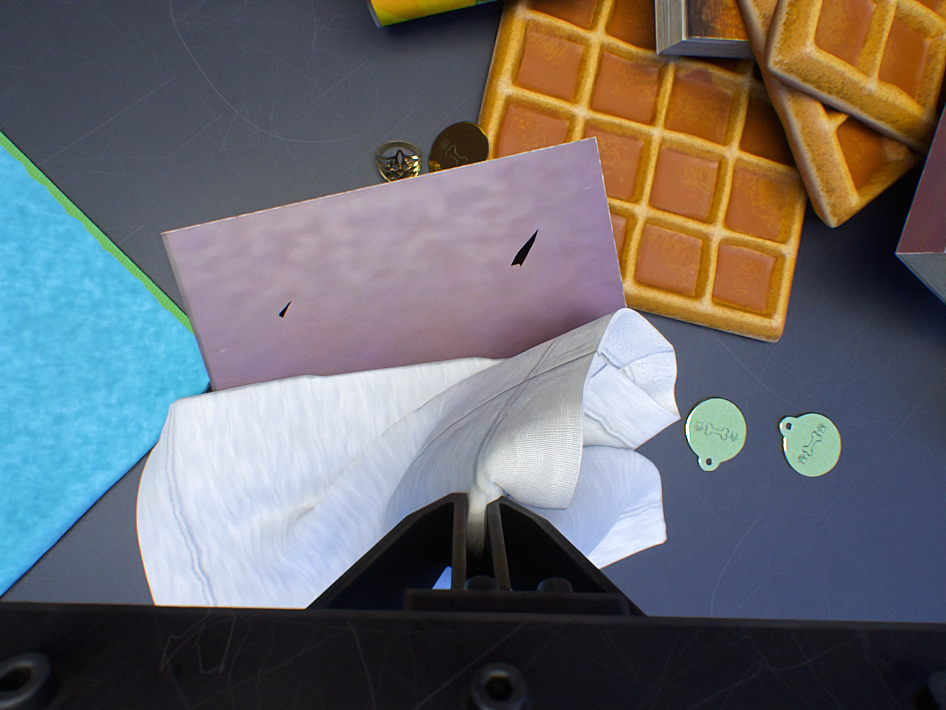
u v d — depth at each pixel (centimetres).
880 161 28.6
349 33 29.2
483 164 25.2
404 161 27.7
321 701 5.1
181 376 27.0
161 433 25.9
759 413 31.4
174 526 26.2
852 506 31.9
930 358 32.9
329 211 24.5
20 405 26.1
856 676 5.5
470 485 12.6
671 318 30.9
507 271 26.1
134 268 27.2
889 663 5.6
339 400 25.4
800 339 31.9
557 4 29.6
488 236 25.7
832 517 31.7
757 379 31.4
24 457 26.0
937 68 26.5
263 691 5.1
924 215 24.1
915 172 33.3
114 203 27.4
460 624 5.8
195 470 25.1
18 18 27.1
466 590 6.5
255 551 26.6
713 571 30.7
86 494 25.9
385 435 25.7
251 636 5.5
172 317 27.3
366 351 25.7
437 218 25.2
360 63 29.2
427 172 29.5
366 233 24.9
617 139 29.7
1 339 26.1
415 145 29.4
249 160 28.3
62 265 26.7
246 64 28.5
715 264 29.5
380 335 25.7
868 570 31.9
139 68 27.8
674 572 30.4
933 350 33.0
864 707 5.2
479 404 19.5
